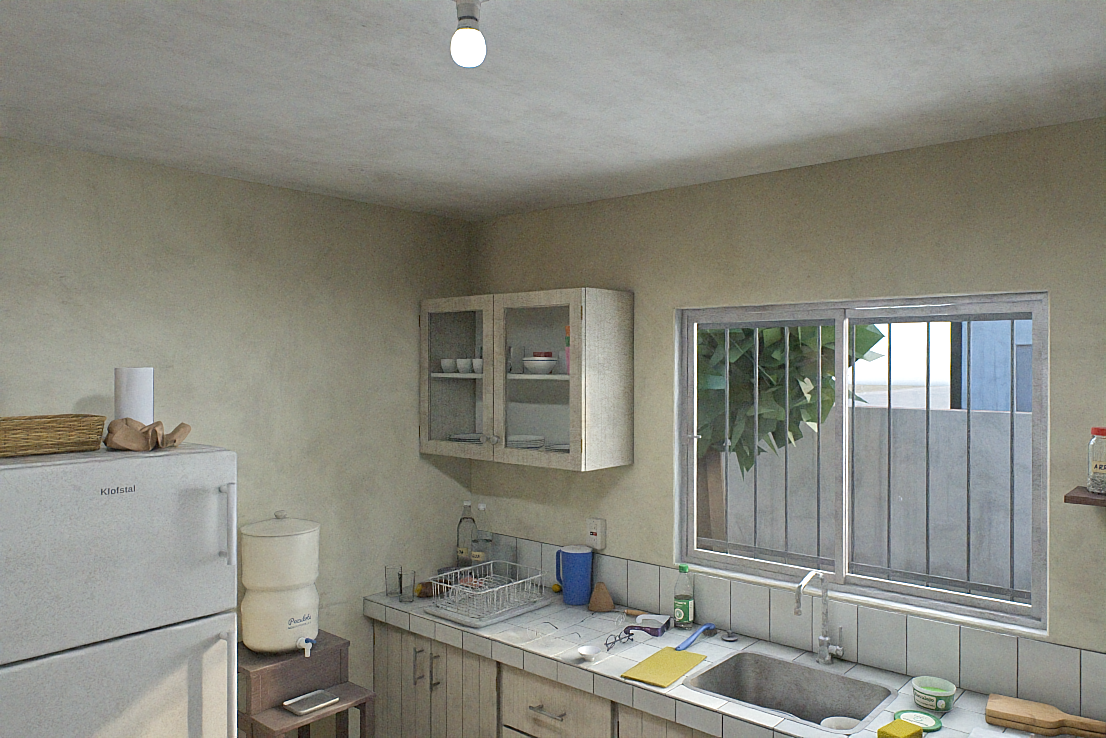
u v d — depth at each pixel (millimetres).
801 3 1456
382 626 3228
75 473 1844
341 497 3191
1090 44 1643
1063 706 2177
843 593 2617
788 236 2700
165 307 2672
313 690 2758
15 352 2349
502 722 2815
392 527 3381
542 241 3425
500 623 2932
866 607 2523
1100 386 2130
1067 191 2177
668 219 3011
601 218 3218
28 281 2373
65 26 1558
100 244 2521
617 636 2793
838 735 2053
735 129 2244
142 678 1957
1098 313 2132
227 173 2772
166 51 1683
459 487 3665
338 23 1543
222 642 2109
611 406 3002
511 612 3027
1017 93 1943
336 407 3172
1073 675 2162
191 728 2048
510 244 3549
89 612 1868
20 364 2358
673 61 1737
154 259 2645
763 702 2599
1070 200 2173
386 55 1704
